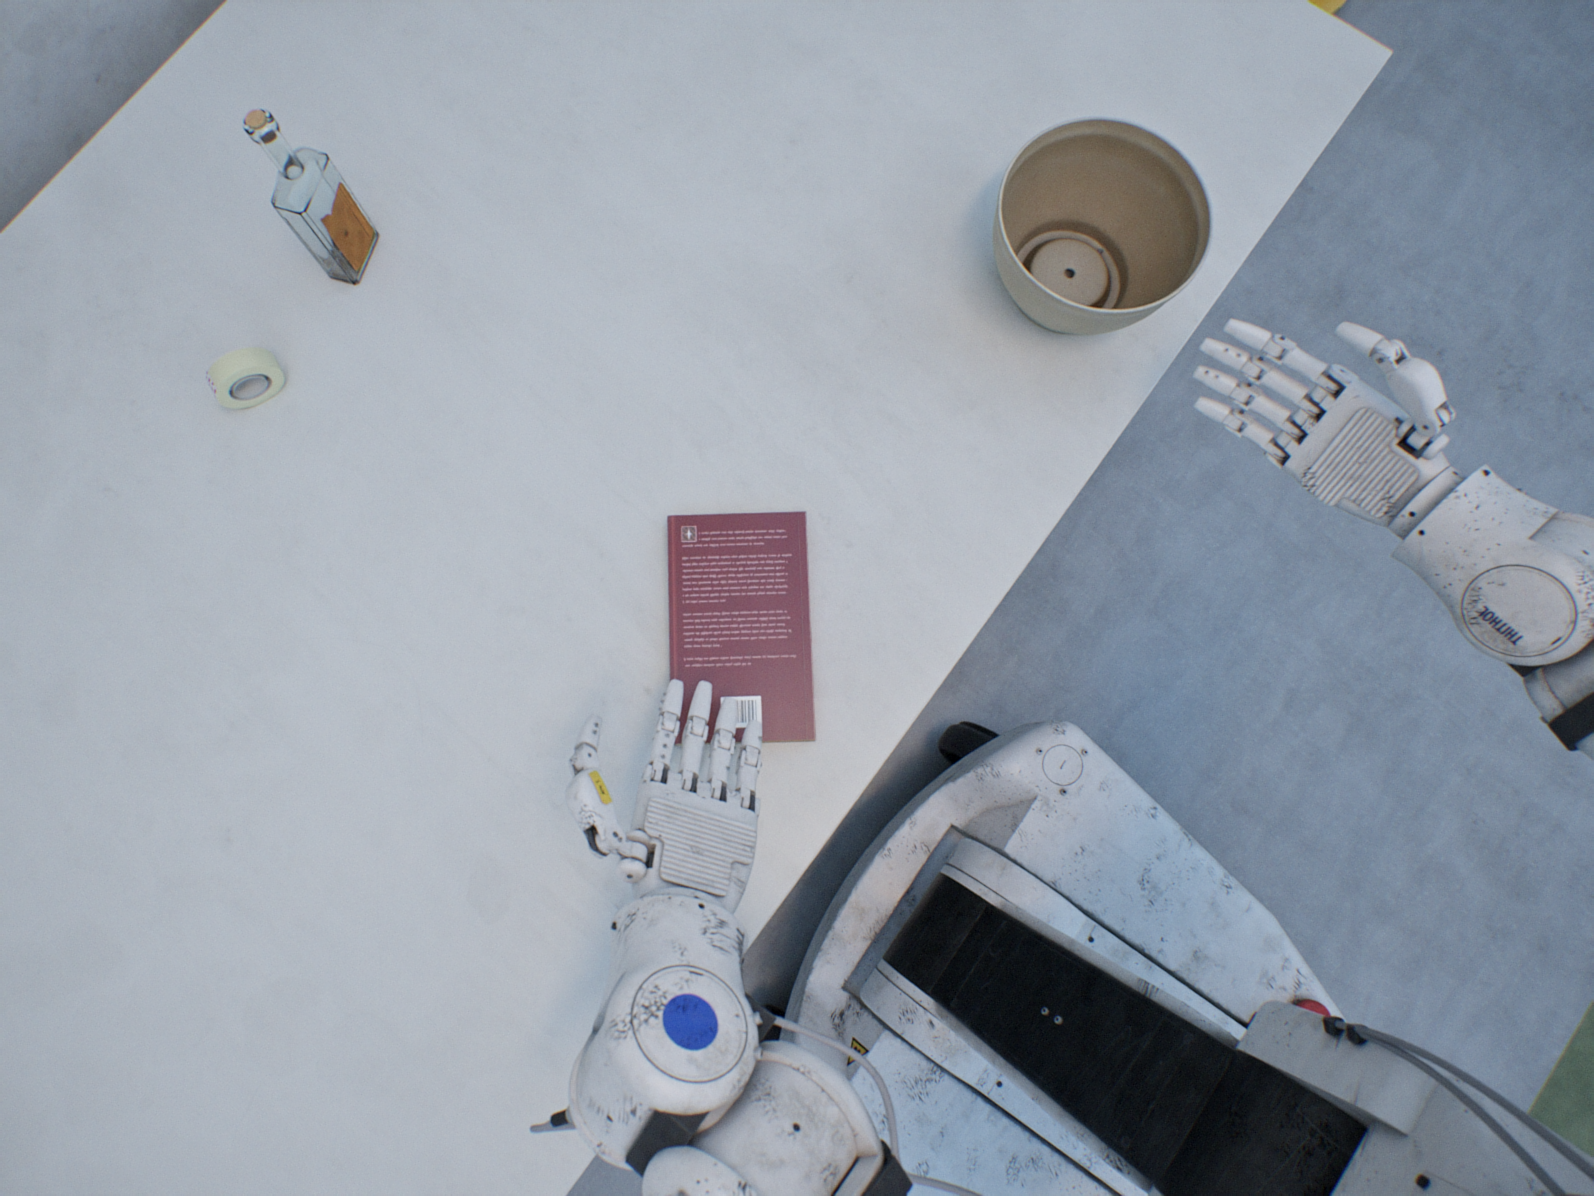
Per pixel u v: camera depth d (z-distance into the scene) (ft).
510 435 2.762
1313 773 4.841
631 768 2.589
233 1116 2.441
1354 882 4.743
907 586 2.669
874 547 2.690
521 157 2.922
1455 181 5.426
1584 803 4.797
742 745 2.310
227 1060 2.466
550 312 2.829
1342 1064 1.909
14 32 2.852
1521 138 5.471
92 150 2.946
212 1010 2.489
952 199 2.879
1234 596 5.010
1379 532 5.062
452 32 3.005
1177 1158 2.232
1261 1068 2.172
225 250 2.879
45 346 2.830
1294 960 3.507
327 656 2.653
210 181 2.922
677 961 1.705
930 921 3.380
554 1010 2.480
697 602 2.603
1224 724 4.891
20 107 2.996
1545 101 5.513
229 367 2.616
